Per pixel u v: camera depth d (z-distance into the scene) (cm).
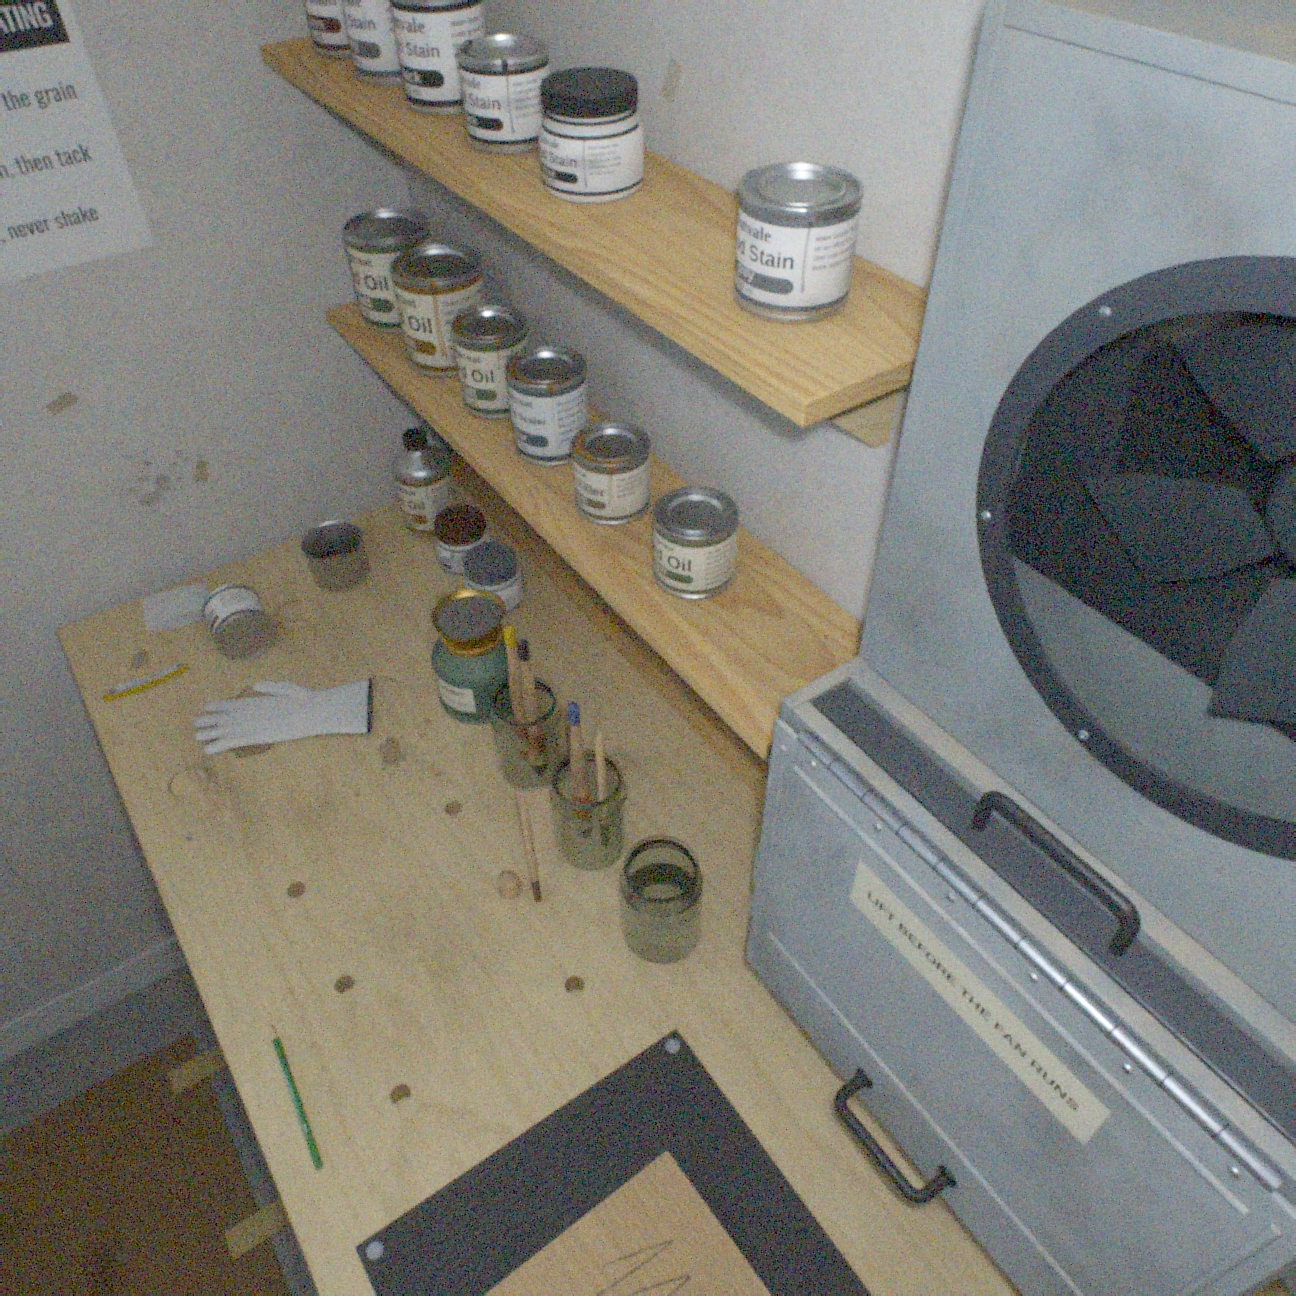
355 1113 97.8
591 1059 101.2
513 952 109.6
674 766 127.3
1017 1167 67.0
